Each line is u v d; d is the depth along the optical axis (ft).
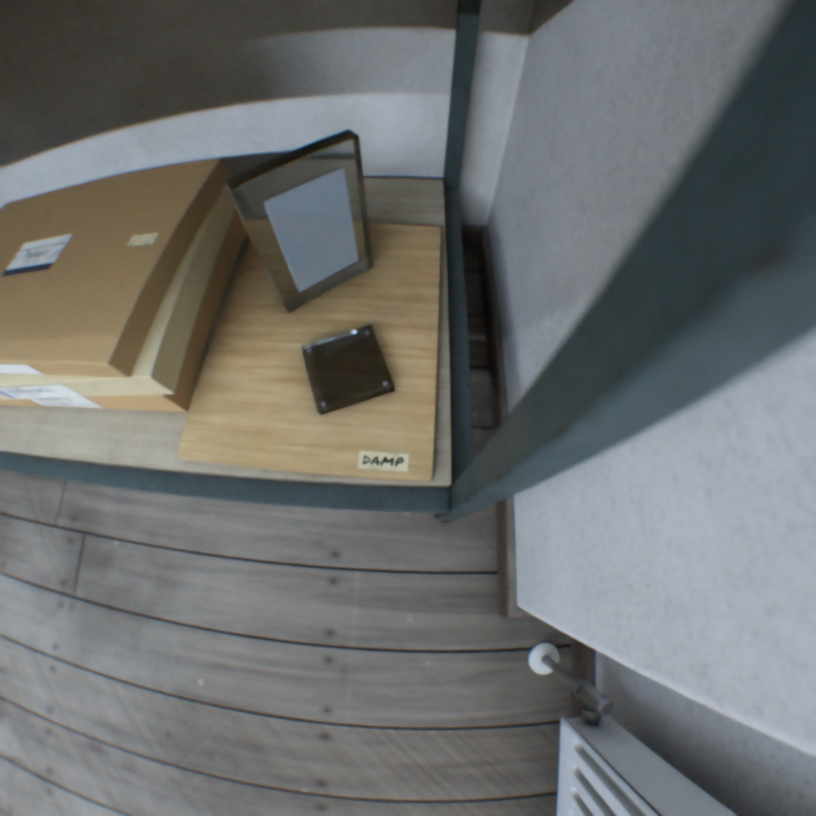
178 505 2.038
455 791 1.443
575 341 0.339
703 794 0.600
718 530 0.530
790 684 0.324
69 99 1.480
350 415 1.410
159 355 1.175
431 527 2.022
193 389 1.495
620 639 0.784
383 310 1.608
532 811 1.380
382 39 1.456
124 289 1.138
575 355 0.339
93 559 1.872
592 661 1.552
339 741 1.553
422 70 1.617
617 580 0.845
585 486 1.089
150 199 1.363
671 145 0.610
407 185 2.050
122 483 1.379
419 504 1.376
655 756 0.830
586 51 0.889
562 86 1.114
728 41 0.388
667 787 0.670
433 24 1.377
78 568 1.846
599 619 0.904
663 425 0.718
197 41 1.362
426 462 1.340
